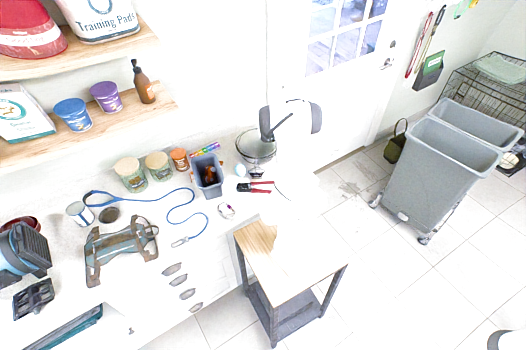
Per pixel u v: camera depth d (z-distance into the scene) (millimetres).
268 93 1806
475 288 2161
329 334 1961
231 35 1447
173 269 1398
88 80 1226
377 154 2990
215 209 1497
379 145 3071
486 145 1835
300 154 929
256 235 1419
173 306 1720
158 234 1407
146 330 1711
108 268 1302
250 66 1628
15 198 1395
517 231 2459
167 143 1656
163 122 1554
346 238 2401
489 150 1826
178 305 1730
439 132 2001
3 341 1153
